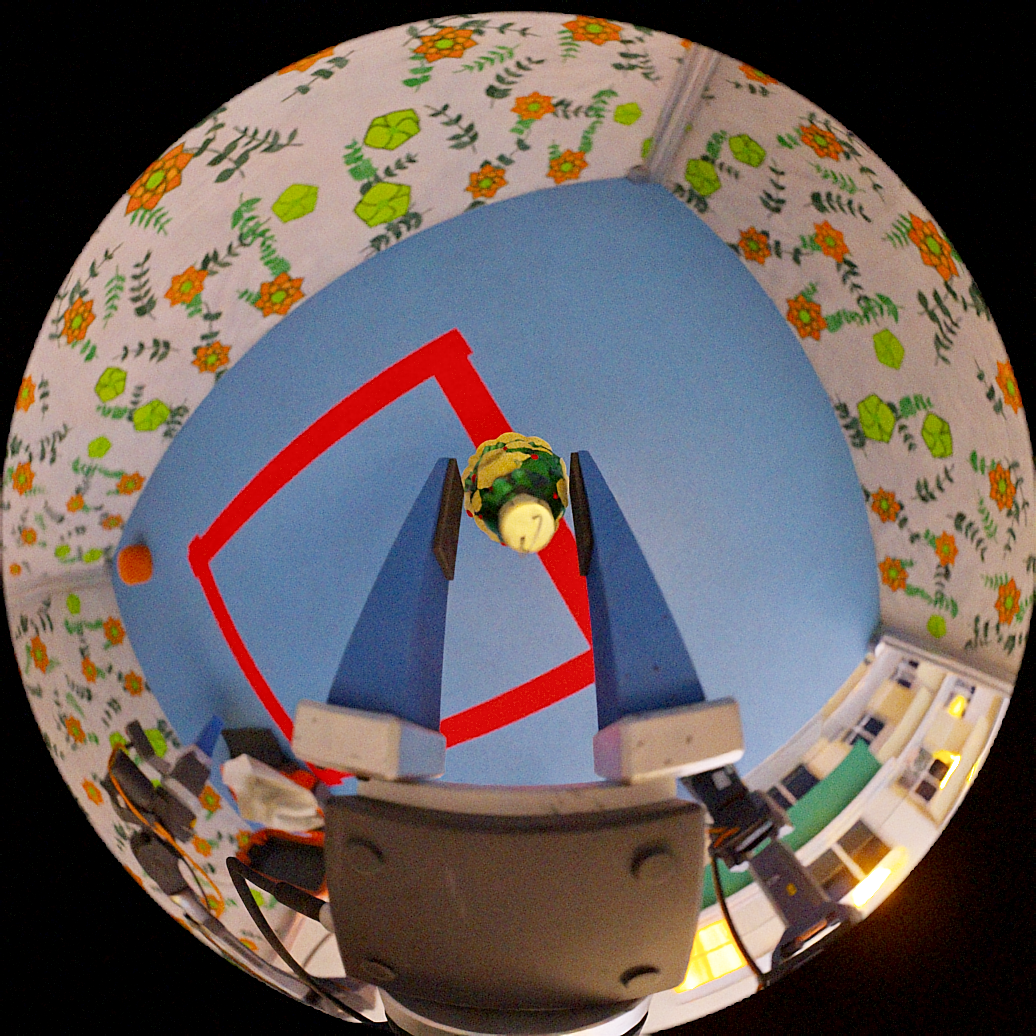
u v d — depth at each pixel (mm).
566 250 322
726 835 215
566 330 328
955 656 128
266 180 109
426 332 327
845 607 346
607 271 324
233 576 340
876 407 245
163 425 288
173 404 279
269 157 81
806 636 347
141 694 315
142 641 346
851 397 285
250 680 347
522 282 325
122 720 216
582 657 345
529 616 343
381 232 287
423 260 322
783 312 320
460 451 334
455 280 324
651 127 183
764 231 237
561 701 348
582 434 334
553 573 340
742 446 335
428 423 333
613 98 125
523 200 316
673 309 326
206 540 337
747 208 226
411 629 62
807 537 341
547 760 352
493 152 217
